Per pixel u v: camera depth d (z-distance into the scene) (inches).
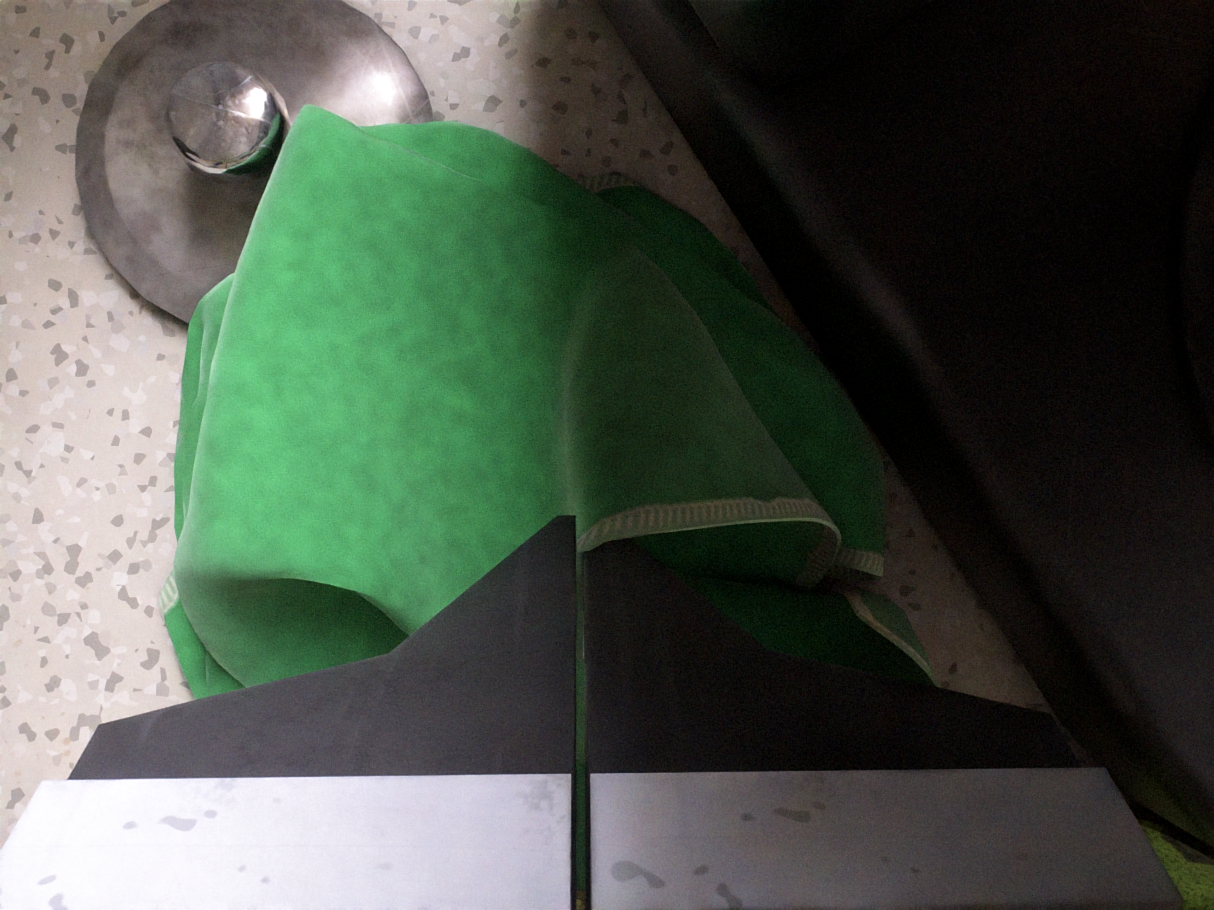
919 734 3.12
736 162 6.63
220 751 3.04
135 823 2.68
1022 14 6.23
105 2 7.66
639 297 6.37
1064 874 2.57
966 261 6.16
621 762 3.01
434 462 6.92
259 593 6.59
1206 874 7.42
